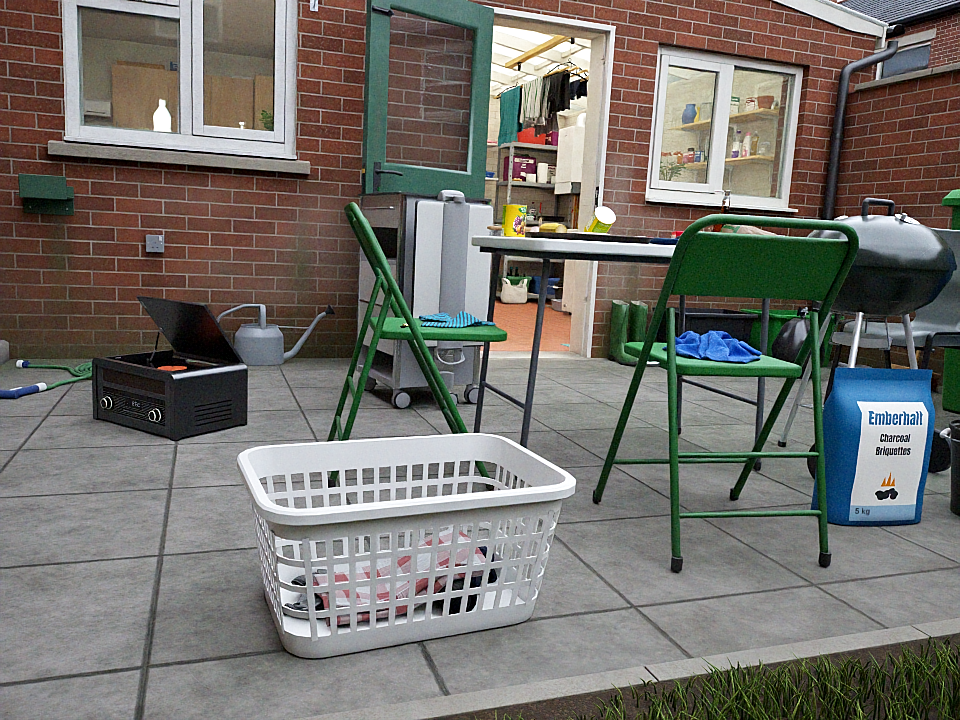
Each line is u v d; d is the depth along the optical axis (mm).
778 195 5264
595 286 4820
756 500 2243
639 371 1868
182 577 1566
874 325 3385
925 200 4596
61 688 1176
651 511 2103
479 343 3191
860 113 5052
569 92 6253
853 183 5107
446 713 1154
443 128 4348
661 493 2262
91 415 2814
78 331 3911
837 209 5237
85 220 3841
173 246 3991
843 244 1734
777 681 1290
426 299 3040
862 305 2427
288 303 4227
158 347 4047
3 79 3634
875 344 2496
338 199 4224
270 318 4209
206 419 2632
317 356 4325
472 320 2304
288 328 4249
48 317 3857
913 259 2307
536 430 2938
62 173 3775
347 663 1285
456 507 1290
